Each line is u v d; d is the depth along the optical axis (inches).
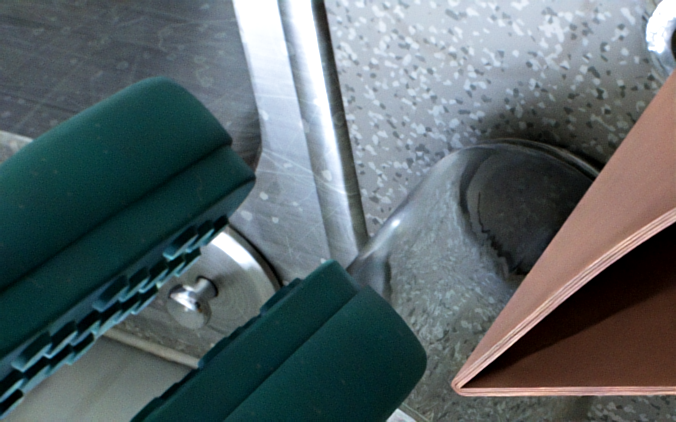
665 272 8.64
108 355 26.24
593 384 8.08
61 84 23.92
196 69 23.64
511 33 16.44
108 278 3.42
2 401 3.61
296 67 18.46
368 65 17.98
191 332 24.52
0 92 24.04
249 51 18.74
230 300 22.69
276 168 20.24
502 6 16.21
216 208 3.90
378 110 18.49
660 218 6.98
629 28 15.55
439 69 17.43
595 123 16.81
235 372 3.54
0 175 3.39
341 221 20.27
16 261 3.22
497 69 16.96
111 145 3.63
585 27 15.84
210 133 3.92
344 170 19.49
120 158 3.62
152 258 3.71
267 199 20.87
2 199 3.32
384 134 18.76
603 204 8.60
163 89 3.91
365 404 3.79
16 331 3.14
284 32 18.13
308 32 17.84
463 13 16.58
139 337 25.83
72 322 3.46
